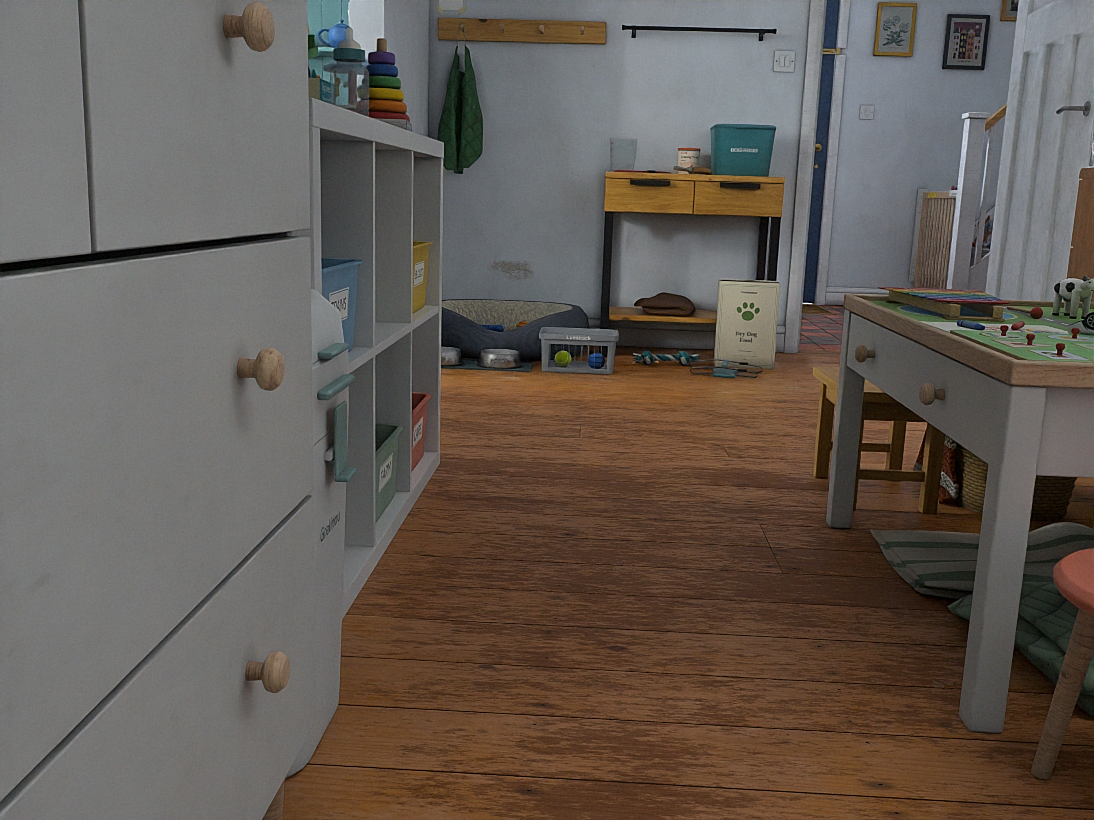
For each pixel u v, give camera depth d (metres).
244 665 0.840
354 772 1.208
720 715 1.370
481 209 4.679
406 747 1.267
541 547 2.003
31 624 0.516
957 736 1.336
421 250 2.315
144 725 0.653
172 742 0.699
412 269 2.131
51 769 0.541
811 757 1.274
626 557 1.963
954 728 1.356
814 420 3.265
